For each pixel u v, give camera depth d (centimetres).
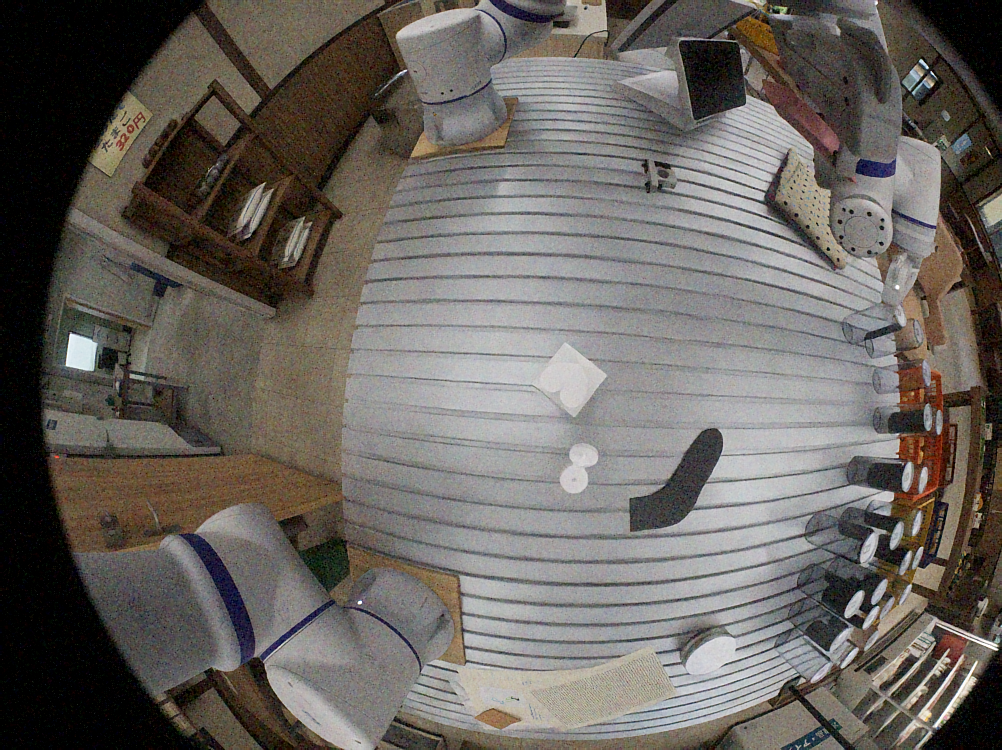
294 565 22.0
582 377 35.9
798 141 52.5
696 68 33.4
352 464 41.4
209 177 41.9
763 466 40.9
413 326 45.5
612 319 44.1
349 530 39.8
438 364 43.4
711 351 43.4
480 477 41.2
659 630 37.3
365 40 95.2
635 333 43.9
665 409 42.3
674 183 45.8
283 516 69.9
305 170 120.4
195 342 131.8
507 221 46.6
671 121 50.2
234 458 96.6
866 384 43.6
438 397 42.8
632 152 49.0
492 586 38.9
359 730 9.6
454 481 41.2
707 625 37.0
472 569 39.3
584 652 36.9
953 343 127.7
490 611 38.2
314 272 134.6
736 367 43.1
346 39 78.5
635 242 45.9
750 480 40.7
